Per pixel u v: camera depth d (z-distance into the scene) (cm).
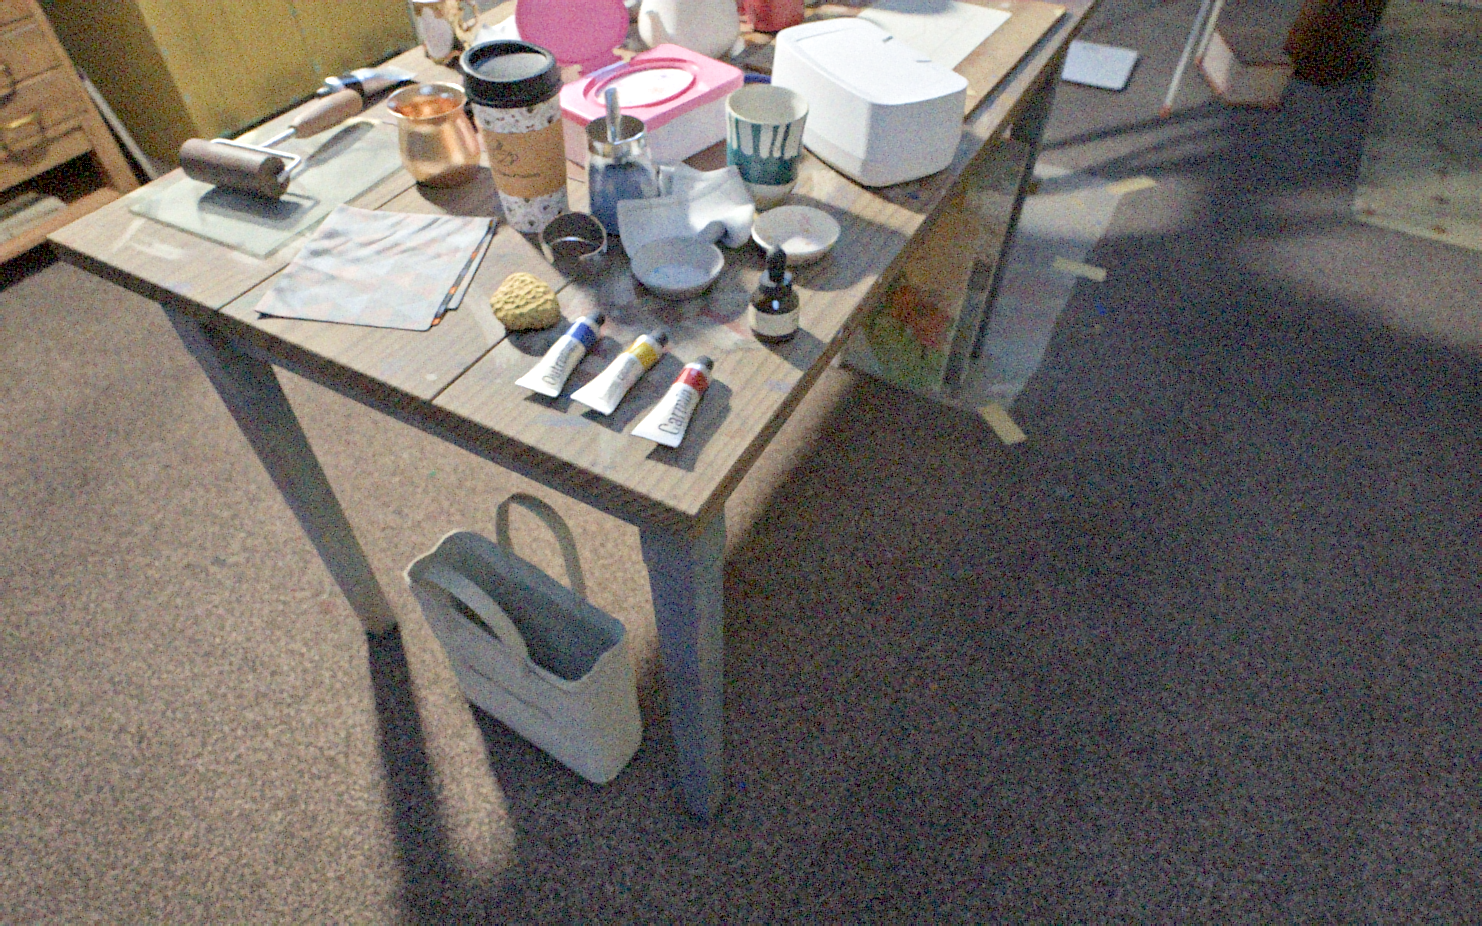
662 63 97.0
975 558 153.9
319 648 141.9
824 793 125.8
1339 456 170.5
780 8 116.5
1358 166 246.0
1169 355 190.9
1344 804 124.7
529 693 116.0
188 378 185.9
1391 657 140.7
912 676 138.4
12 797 125.6
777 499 163.1
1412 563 153.2
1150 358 190.2
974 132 100.7
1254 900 116.1
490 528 158.5
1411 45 301.2
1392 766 128.5
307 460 114.6
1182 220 227.2
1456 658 140.6
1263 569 152.3
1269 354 191.1
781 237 85.2
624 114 82.8
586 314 77.9
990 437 174.0
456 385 71.6
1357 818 123.4
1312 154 250.6
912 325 175.7
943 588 149.7
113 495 163.9
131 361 189.6
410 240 85.0
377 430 175.4
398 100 89.5
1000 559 153.8
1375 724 132.9
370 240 85.0
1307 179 241.2
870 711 134.4
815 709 134.6
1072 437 174.0
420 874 118.4
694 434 67.8
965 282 165.5
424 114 92.4
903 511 161.1
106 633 143.8
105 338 194.9
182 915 115.1
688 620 84.0
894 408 179.6
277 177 87.7
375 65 275.2
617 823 123.0
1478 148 252.5
